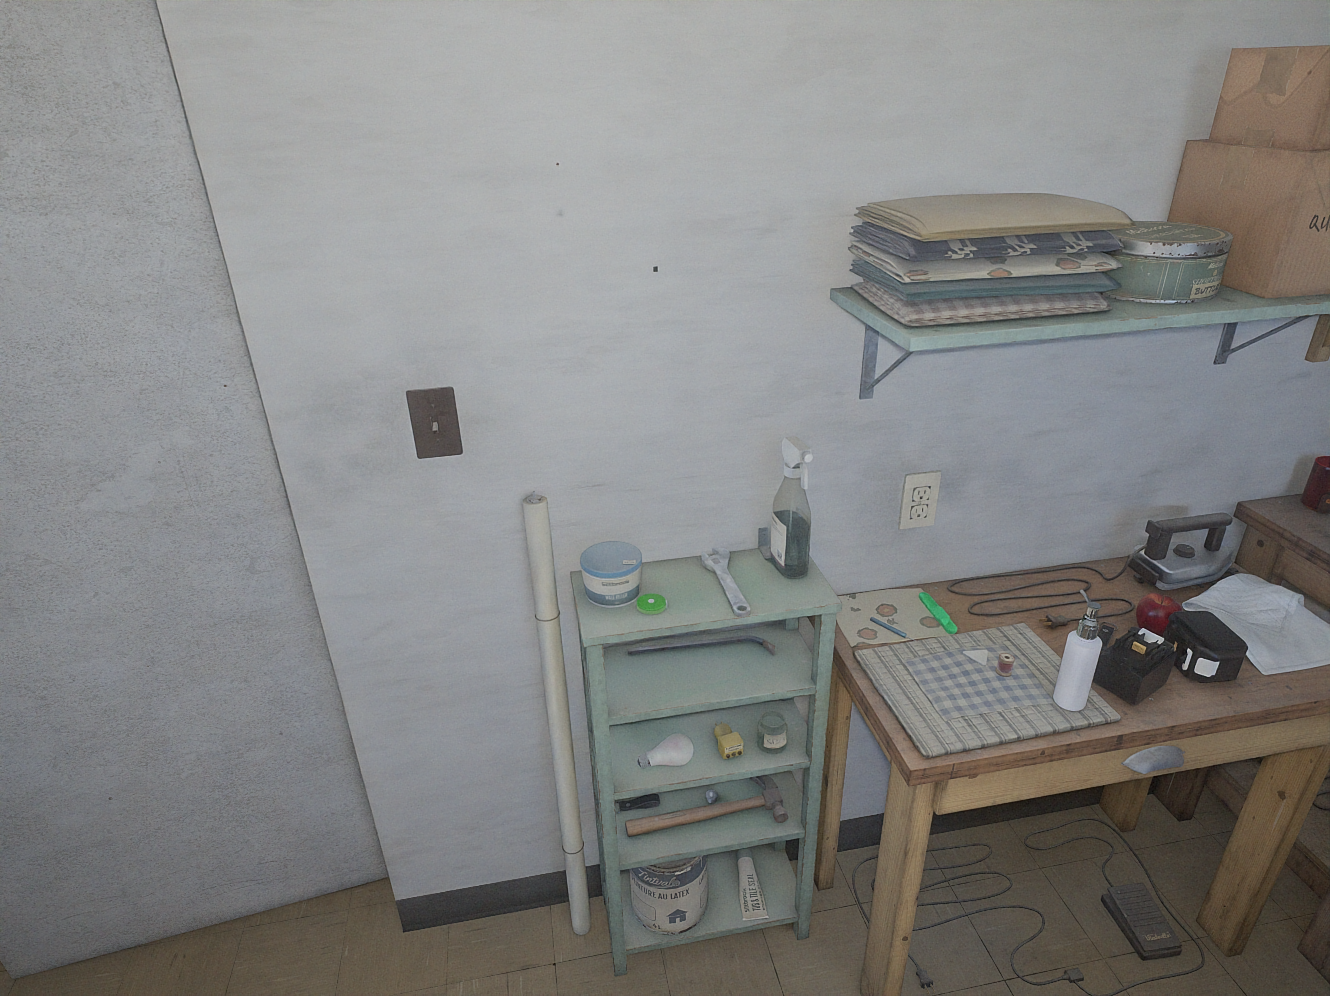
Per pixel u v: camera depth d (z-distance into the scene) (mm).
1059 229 1113
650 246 1281
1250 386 1618
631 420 1407
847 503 1566
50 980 1782
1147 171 1377
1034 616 1568
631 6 1131
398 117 1139
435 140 1160
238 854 1814
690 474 1475
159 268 1285
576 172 1213
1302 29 1318
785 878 1861
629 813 1709
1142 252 1208
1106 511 1693
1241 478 1721
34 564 1420
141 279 1284
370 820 1885
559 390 1359
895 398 1483
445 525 1431
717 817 1694
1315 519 1661
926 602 1615
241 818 1776
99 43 1146
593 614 1392
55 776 1602
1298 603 1552
